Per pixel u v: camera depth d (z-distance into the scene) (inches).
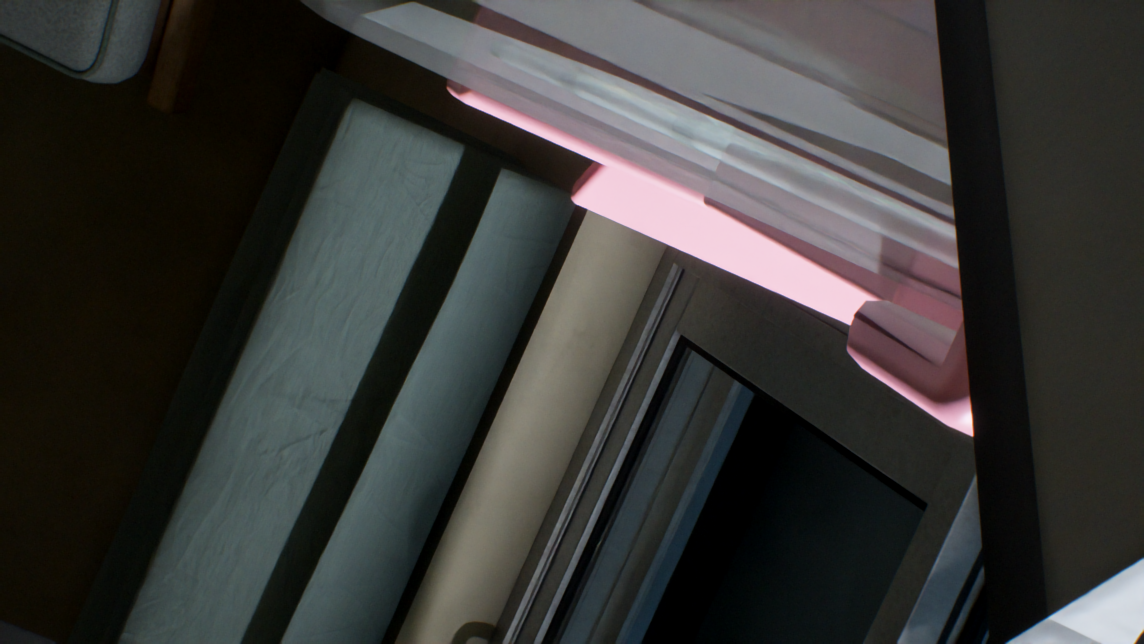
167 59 98.43
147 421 125.81
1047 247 2.22
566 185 84.79
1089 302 2.15
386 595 79.54
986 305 2.26
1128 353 2.08
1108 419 2.07
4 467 124.49
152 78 99.52
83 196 122.96
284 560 80.40
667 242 15.19
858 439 65.95
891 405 64.98
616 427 81.65
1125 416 2.05
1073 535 2.05
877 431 65.15
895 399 64.91
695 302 79.69
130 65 97.97
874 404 65.88
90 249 123.53
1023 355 2.19
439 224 79.49
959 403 4.95
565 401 82.90
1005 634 2.07
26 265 122.91
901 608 60.42
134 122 122.88
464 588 83.27
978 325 2.26
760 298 74.22
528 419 82.71
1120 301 2.12
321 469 80.10
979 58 2.42
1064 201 2.23
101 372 124.79
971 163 2.37
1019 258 2.25
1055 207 2.24
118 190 123.32
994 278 2.27
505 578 83.55
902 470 63.11
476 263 76.67
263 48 123.72
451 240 79.60
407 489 78.30
